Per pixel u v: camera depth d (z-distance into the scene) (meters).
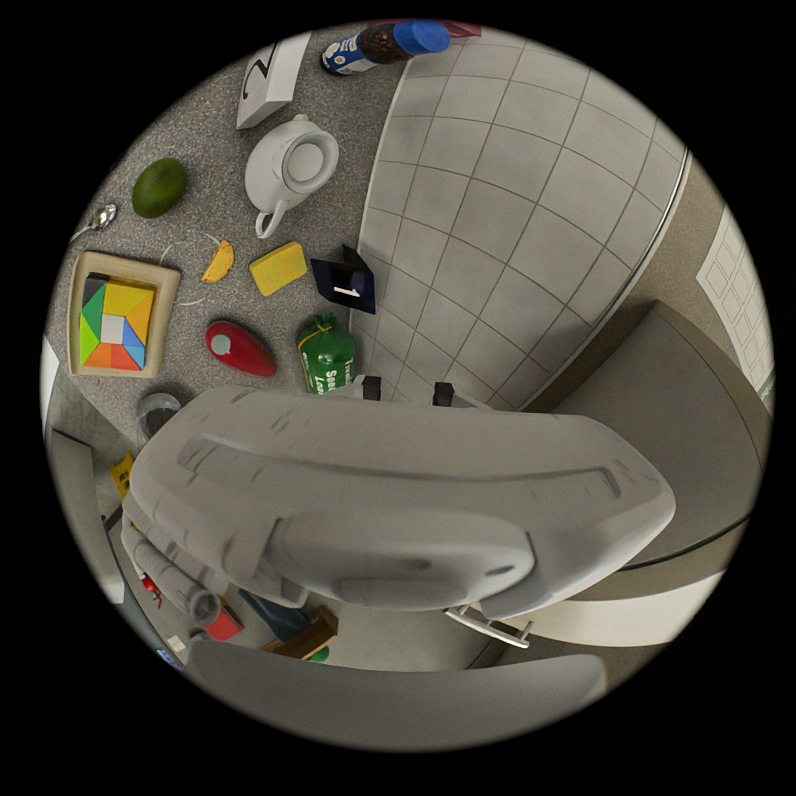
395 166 0.246
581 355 0.250
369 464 0.053
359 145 0.208
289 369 0.491
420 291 0.373
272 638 0.506
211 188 0.115
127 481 0.463
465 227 0.257
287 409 0.071
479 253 0.268
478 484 0.052
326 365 0.417
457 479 0.053
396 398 0.606
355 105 0.131
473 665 0.572
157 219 0.079
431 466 0.054
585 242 0.166
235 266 0.230
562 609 0.069
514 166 0.159
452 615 0.154
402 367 0.519
